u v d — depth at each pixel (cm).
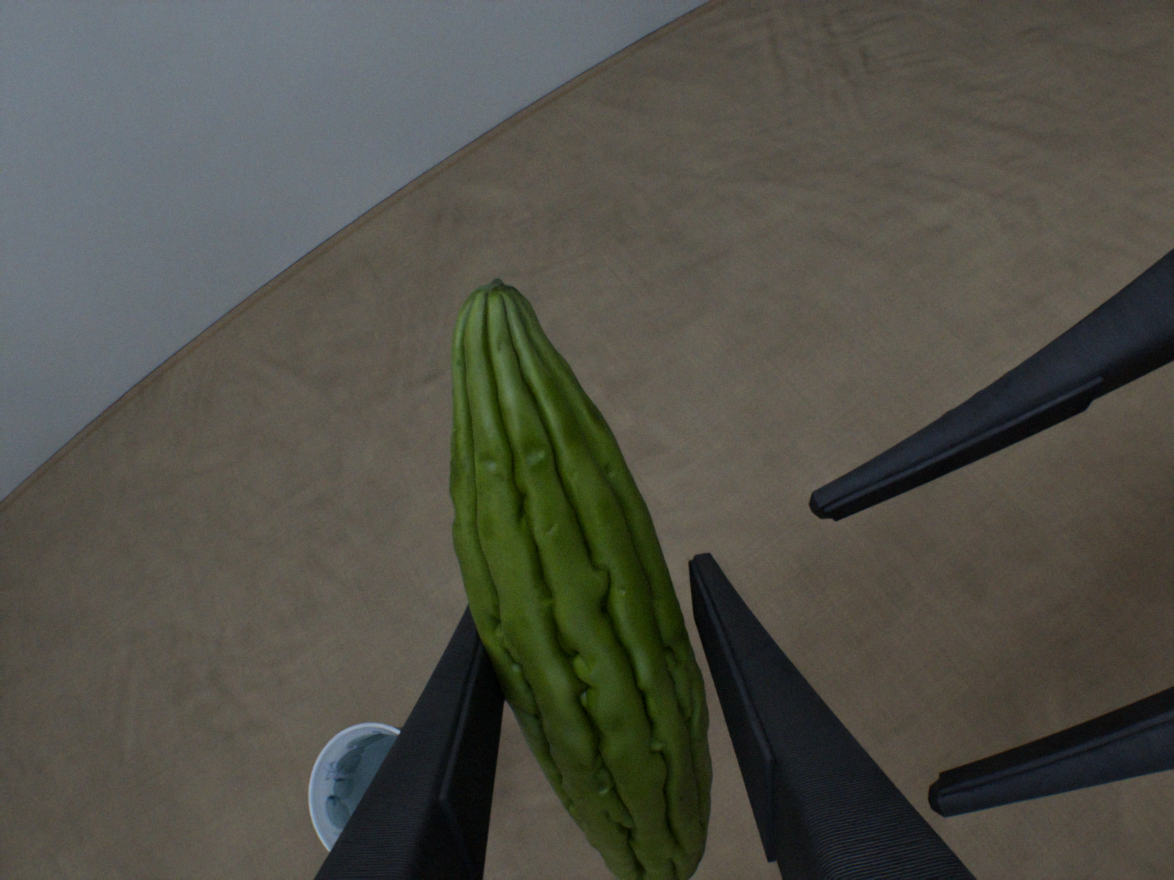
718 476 39.0
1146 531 31.7
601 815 11.7
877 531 35.6
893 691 32.4
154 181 41.6
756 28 52.5
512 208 50.6
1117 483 33.1
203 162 42.7
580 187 49.8
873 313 40.4
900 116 45.7
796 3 52.8
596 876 32.3
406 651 39.4
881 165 44.4
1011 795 8.9
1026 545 33.3
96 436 53.0
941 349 38.5
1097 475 33.5
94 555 48.2
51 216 38.7
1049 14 46.5
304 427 47.5
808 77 49.1
